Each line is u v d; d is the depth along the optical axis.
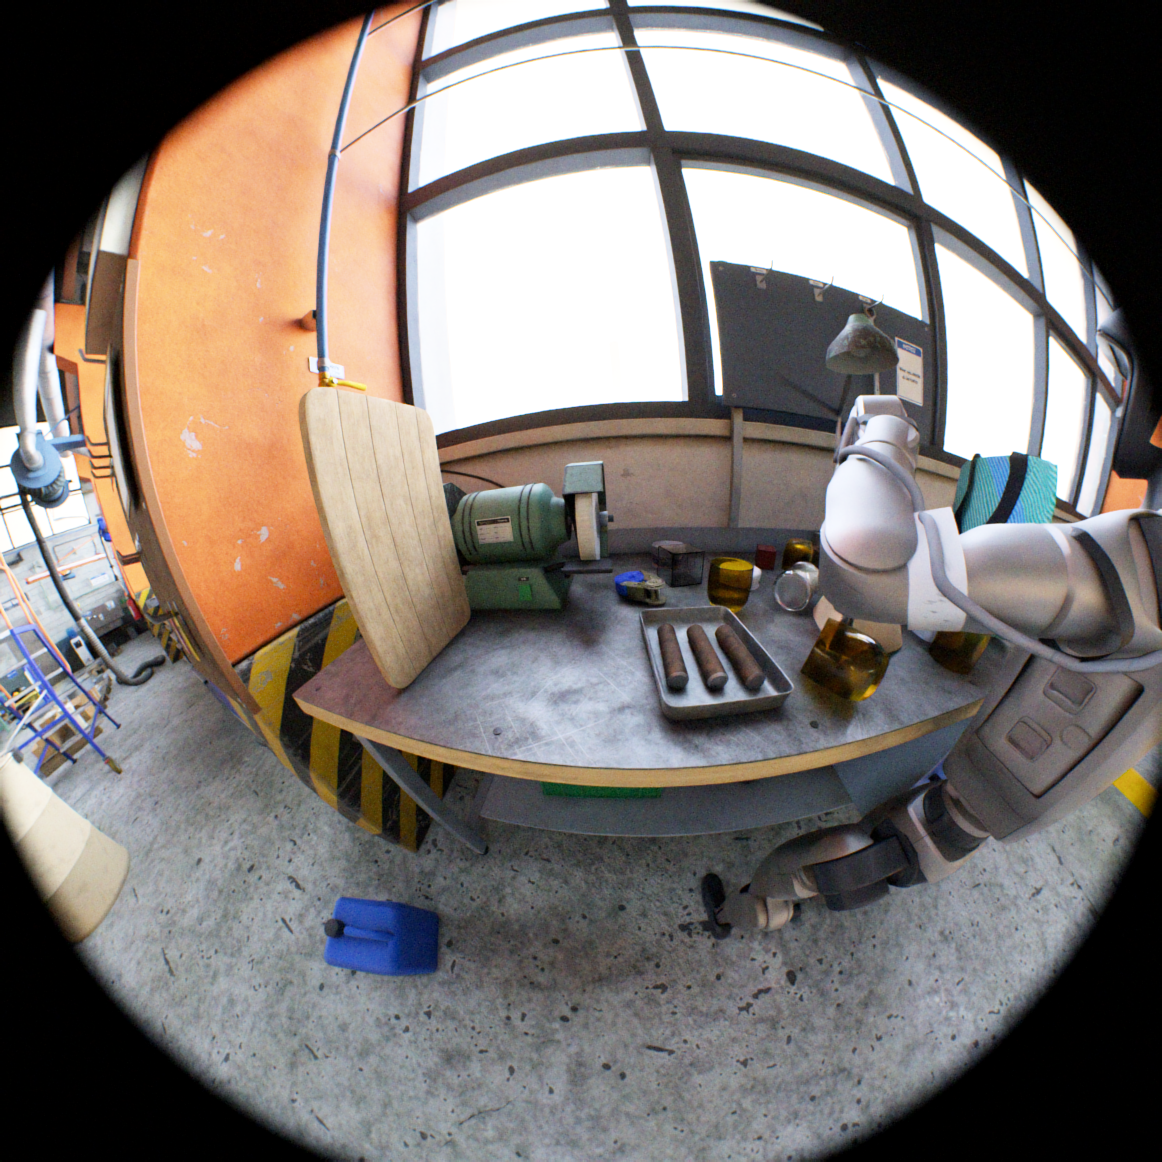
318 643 0.476
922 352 0.297
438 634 0.384
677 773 0.198
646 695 0.279
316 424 0.166
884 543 0.095
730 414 0.619
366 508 0.246
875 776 0.390
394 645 0.293
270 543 0.358
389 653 0.283
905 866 0.104
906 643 0.254
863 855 0.144
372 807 0.533
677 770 0.196
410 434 0.299
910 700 0.173
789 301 0.379
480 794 0.752
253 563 0.323
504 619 0.475
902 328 0.291
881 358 0.239
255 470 0.302
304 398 0.147
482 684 0.316
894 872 0.108
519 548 0.467
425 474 0.341
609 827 0.637
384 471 0.265
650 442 0.707
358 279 0.364
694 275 0.443
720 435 0.638
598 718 0.257
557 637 0.406
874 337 0.195
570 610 0.487
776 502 0.715
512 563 0.508
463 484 0.832
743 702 0.218
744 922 0.282
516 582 0.480
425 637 0.354
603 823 0.651
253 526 0.317
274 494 0.353
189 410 0.146
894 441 0.108
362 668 0.350
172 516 0.162
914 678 0.196
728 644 0.307
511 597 0.495
